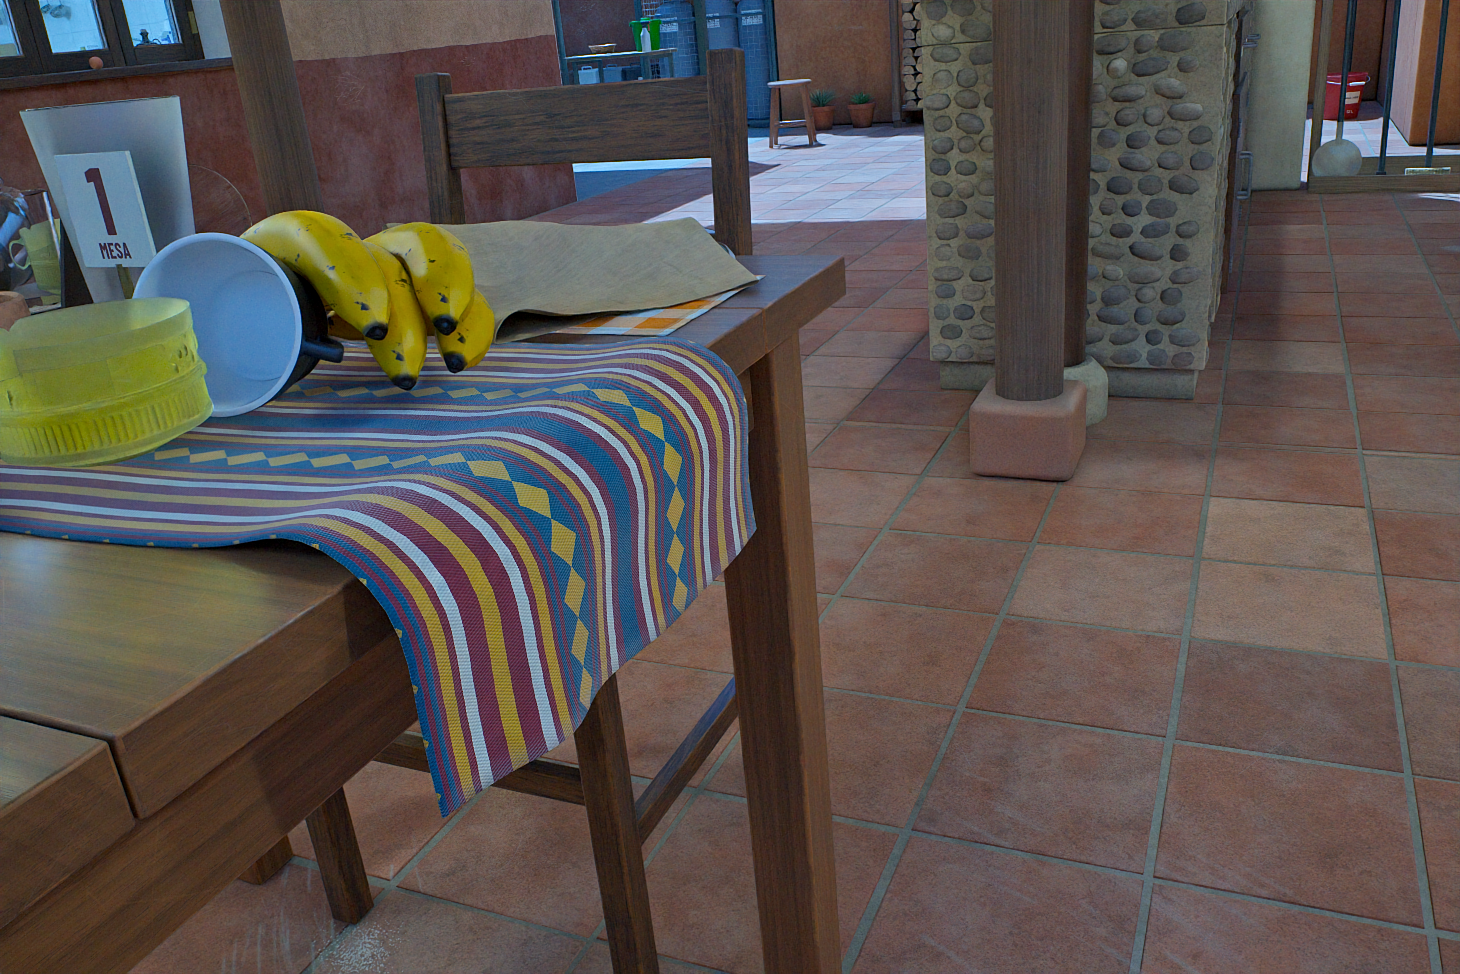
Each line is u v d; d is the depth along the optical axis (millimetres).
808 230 5299
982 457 2402
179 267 580
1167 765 1492
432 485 488
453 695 457
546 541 498
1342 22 8142
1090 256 2703
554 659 503
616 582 557
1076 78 2412
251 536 457
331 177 5059
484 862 1430
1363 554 1967
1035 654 1765
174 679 372
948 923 1268
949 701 1669
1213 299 3037
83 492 543
